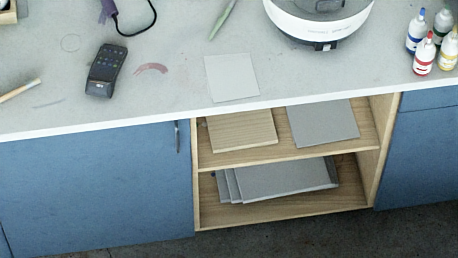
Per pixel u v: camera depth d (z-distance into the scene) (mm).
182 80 2977
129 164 3168
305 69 2999
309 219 3769
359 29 3074
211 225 3621
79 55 3019
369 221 3766
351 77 2987
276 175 3658
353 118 3404
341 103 3433
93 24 3076
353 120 3400
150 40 3047
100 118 2910
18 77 2979
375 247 3713
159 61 3010
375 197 3618
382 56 3025
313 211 3652
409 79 2985
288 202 3669
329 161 3732
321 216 3775
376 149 3425
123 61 2988
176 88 2963
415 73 2985
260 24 3080
